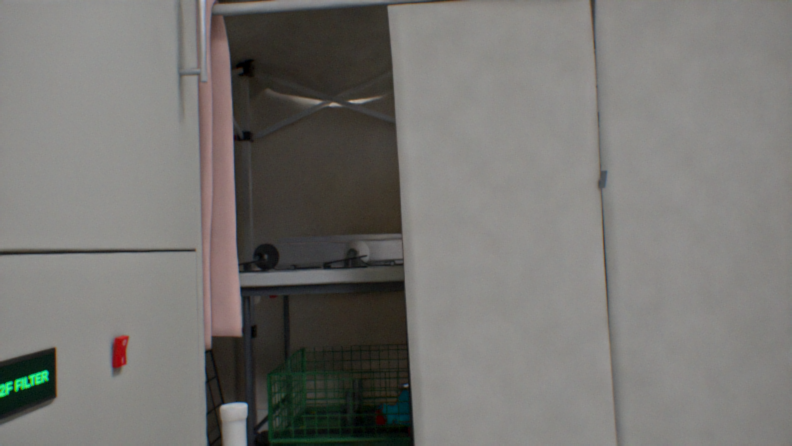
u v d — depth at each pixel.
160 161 0.687
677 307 0.873
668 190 0.880
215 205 0.972
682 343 0.870
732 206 0.872
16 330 0.443
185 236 0.747
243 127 2.396
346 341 2.454
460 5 0.916
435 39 0.916
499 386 0.889
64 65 0.513
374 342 2.446
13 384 0.433
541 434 0.877
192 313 0.763
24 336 0.451
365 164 2.481
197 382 0.769
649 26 0.894
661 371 0.866
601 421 0.878
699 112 0.884
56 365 0.483
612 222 0.892
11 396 0.430
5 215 0.434
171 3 0.735
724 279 0.875
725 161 0.876
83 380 0.523
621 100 0.892
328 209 2.483
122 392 0.587
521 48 0.906
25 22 0.465
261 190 2.507
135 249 0.622
